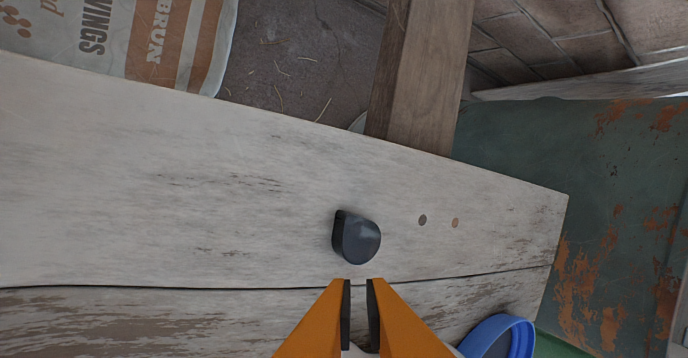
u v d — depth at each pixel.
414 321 0.059
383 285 0.089
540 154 0.531
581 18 0.794
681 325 0.498
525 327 0.376
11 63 0.115
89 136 0.133
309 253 0.209
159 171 0.154
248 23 0.885
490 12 0.917
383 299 0.075
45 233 0.129
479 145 0.651
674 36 0.772
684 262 0.329
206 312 0.178
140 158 0.148
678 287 0.333
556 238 0.427
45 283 0.131
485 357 0.360
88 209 0.137
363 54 1.109
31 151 0.122
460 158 0.676
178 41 0.591
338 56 1.060
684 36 0.766
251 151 0.179
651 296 0.358
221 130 0.168
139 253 0.153
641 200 0.376
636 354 0.399
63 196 0.131
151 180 0.152
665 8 0.681
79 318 0.141
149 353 0.162
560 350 0.745
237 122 0.172
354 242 0.208
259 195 0.185
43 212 0.127
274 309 0.202
